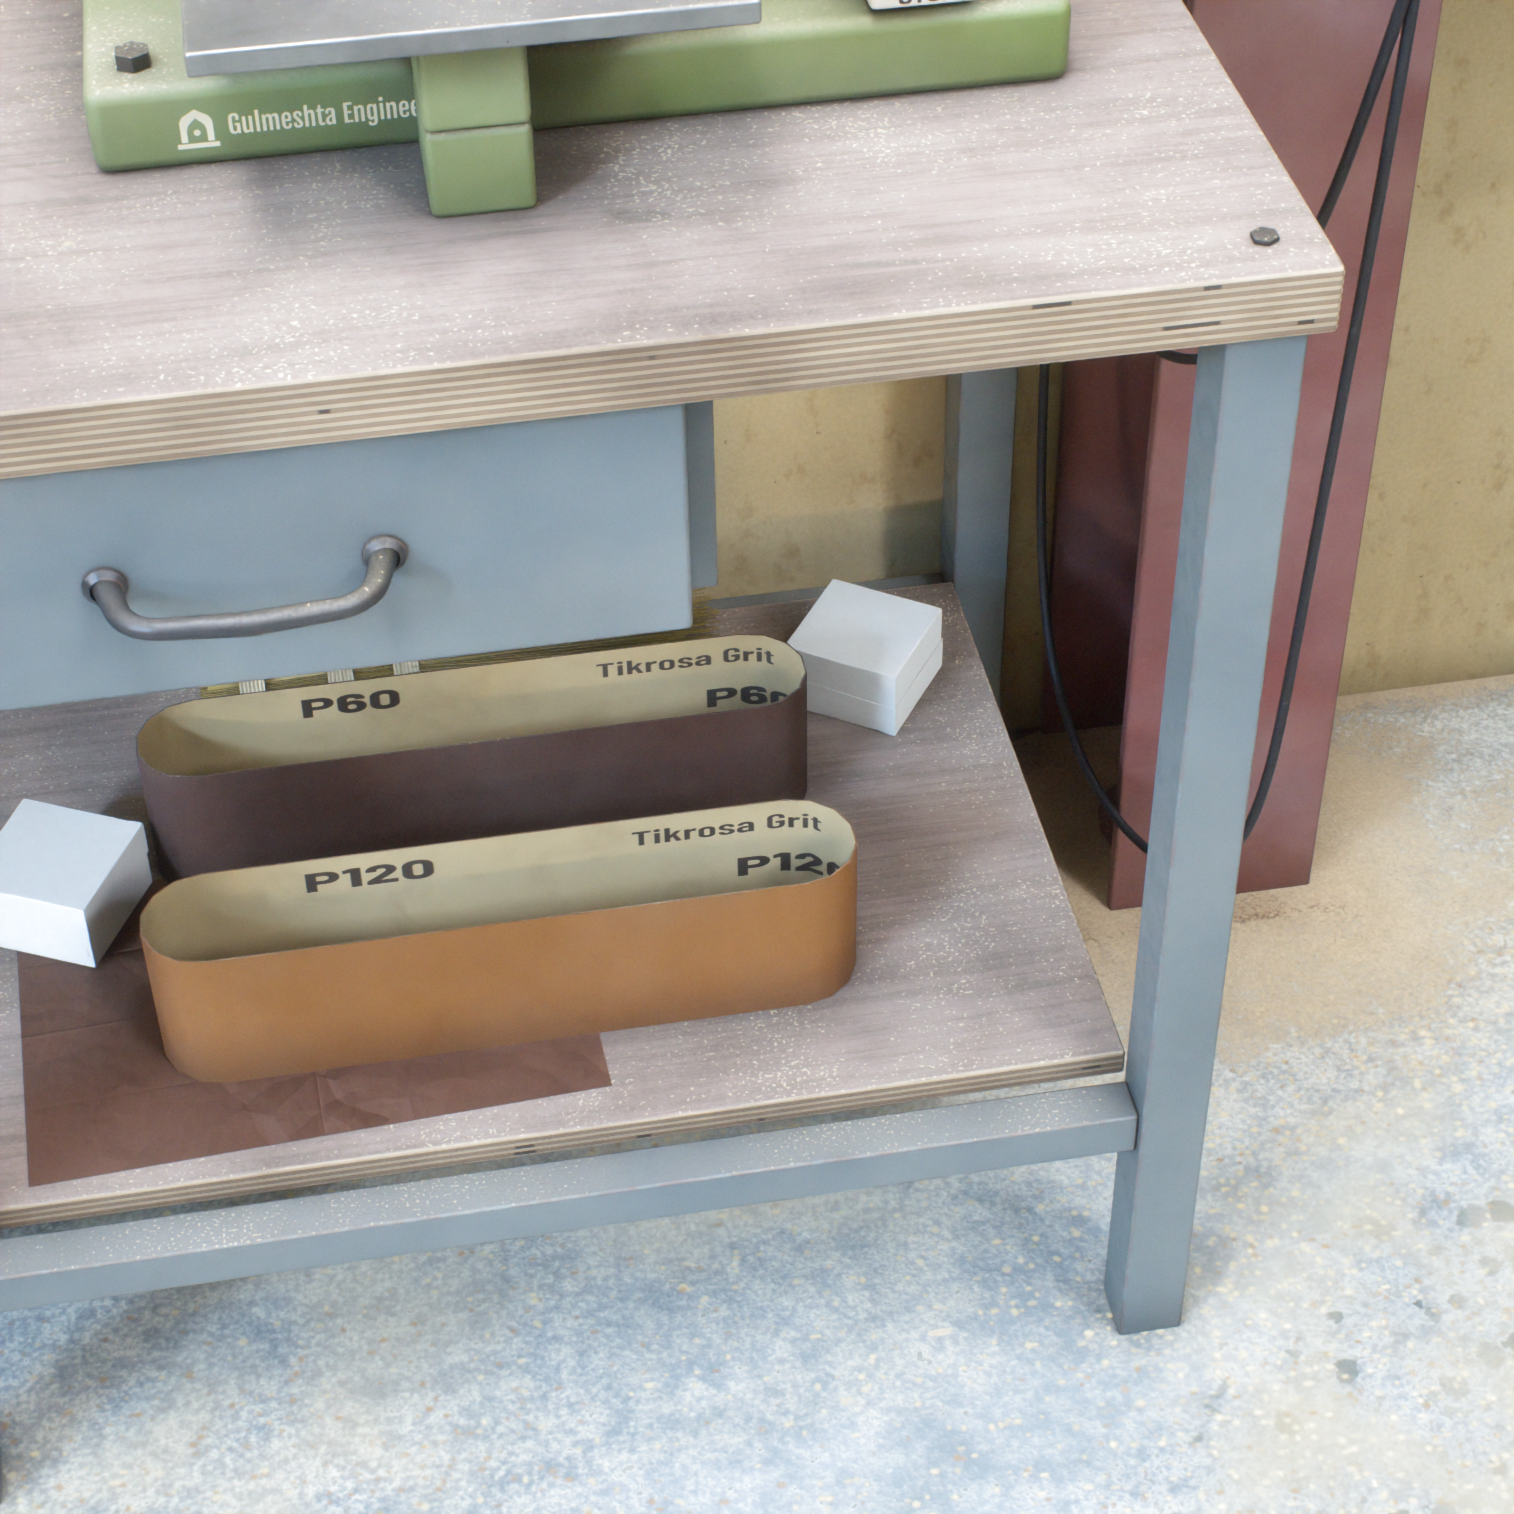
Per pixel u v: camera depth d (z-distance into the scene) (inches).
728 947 68.04
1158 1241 70.67
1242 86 66.83
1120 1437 70.63
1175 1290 72.05
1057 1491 69.51
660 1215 67.22
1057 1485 69.64
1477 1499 69.17
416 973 66.86
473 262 53.22
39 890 70.14
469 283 52.69
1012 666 88.05
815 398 80.51
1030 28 56.94
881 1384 71.90
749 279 52.65
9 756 76.90
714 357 51.62
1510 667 91.60
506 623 55.24
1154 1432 70.73
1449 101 77.82
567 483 53.41
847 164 55.64
